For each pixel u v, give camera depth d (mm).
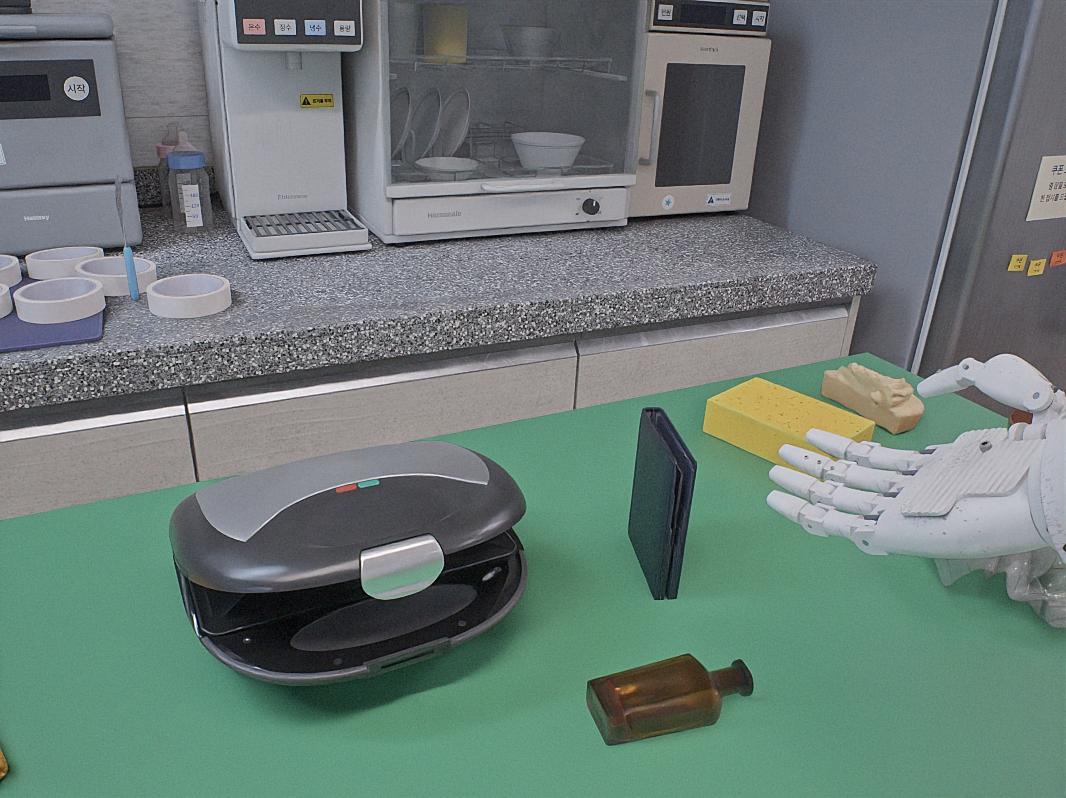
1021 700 562
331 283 1062
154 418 902
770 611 642
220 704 531
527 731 525
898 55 1309
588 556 698
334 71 1198
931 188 1295
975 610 651
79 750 490
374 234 1292
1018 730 537
